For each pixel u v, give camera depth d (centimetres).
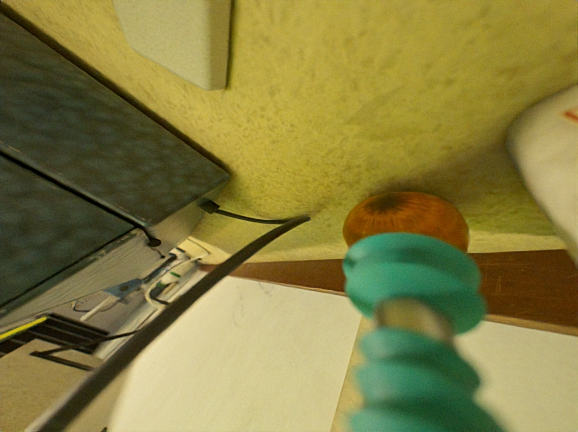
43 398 43.5
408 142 8.0
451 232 6.7
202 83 8.1
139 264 21.9
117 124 11.1
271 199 16.4
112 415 28.9
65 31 10.4
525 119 5.4
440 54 5.6
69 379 52.0
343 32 6.0
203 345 28.0
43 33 11.2
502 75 5.4
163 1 6.1
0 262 7.1
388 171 9.5
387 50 5.9
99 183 9.6
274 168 12.8
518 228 9.2
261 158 12.5
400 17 5.3
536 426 6.6
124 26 7.4
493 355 8.6
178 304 5.1
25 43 10.1
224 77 8.5
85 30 9.8
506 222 9.2
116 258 10.9
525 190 7.7
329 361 13.4
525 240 9.6
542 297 8.2
